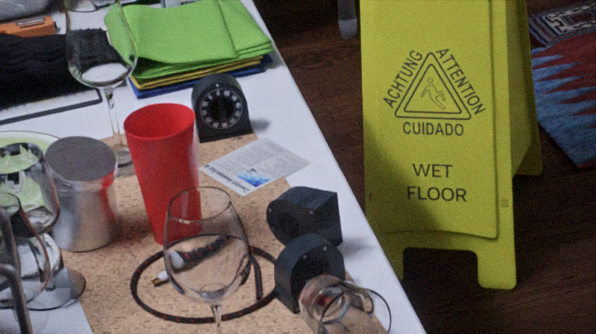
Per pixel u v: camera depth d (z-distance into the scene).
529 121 3.368
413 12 2.986
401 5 2.987
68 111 2.353
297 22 4.176
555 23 3.997
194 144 1.975
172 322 1.901
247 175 2.153
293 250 1.871
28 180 1.864
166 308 1.925
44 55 2.397
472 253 3.255
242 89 2.241
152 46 2.381
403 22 2.997
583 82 3.750
